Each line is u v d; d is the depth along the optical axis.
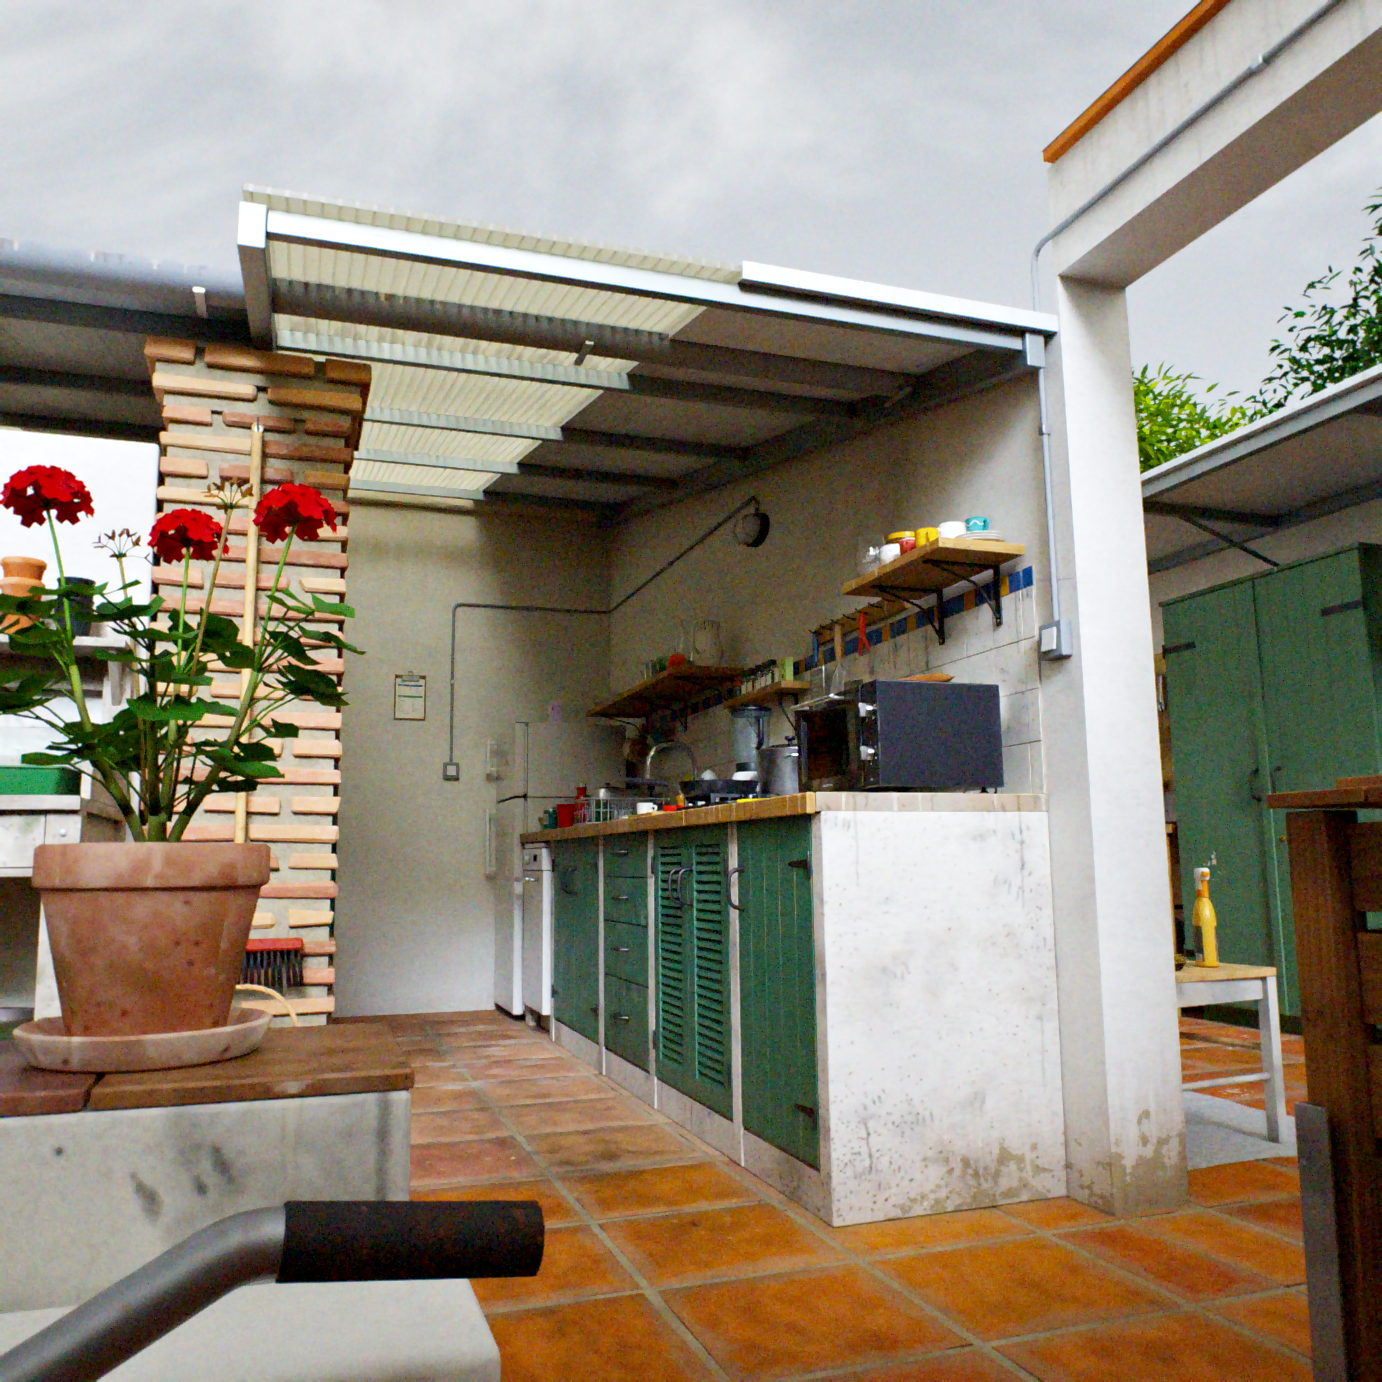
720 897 3.036
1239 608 5.047
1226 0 2.192
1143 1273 2.056
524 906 5.379
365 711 5.964
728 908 2.966
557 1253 2.212
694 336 2.880
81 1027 0.772
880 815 2.507
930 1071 2.461
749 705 3.859
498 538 6.328
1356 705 4.465
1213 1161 2.794
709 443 4.303
